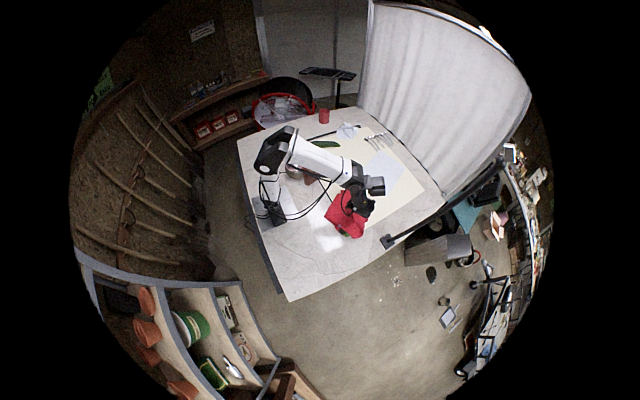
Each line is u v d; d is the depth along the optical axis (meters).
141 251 0.543
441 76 0.404
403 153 0.915
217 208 1.558
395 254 1.280
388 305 1.045
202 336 0.449
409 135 0.874
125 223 0.400
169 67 0.864
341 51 1.825
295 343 0.907
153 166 0.935
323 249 0.645
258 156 0.362
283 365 0.763
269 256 0.632
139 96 0.557
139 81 0.402
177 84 1.192
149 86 0.685
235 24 0.880
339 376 0.672
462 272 1.052
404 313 0.977
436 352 0.582
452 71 0.322
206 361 0.350
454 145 0.557
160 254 0.747
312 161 0.364
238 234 1.417
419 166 0.862
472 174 0.480
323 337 0.938
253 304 1.090
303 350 0.867
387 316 0.990
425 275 1.136
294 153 0.335
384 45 0.575
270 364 0.759
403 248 1.301
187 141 1.818
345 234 0.628
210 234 1.409
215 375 0.285
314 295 1.144
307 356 0.830
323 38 1.524
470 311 0.730
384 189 0.438
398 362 0.665
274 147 0.321
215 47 1.072
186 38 0.648
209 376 0.240
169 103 1.254
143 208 0.705
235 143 2.069
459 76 0.305
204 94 1.382
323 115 0.983
